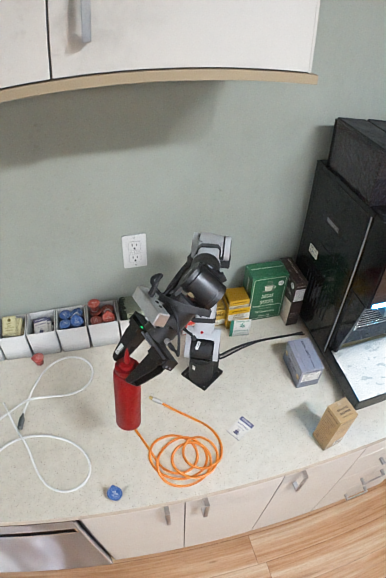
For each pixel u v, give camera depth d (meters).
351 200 0.940
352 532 1.560
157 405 1.095
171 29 0.480
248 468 0.964
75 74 0.490
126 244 1.129
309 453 0.996
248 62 0.541
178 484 0.925
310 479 1.159
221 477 0.944
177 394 1.125
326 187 1.043
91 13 0.434
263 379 1.175
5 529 0.848
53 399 1.083
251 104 0.939
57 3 0.409
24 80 0.471
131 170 0.985
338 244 1.037
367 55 0.894
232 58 0.531
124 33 0.467
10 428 0.998
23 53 0.444
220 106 0.925
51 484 0.894
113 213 1.056
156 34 0.480
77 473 0.925
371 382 1.073
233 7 0.474
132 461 0.965
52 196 0.969
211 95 0.899
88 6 0.404
